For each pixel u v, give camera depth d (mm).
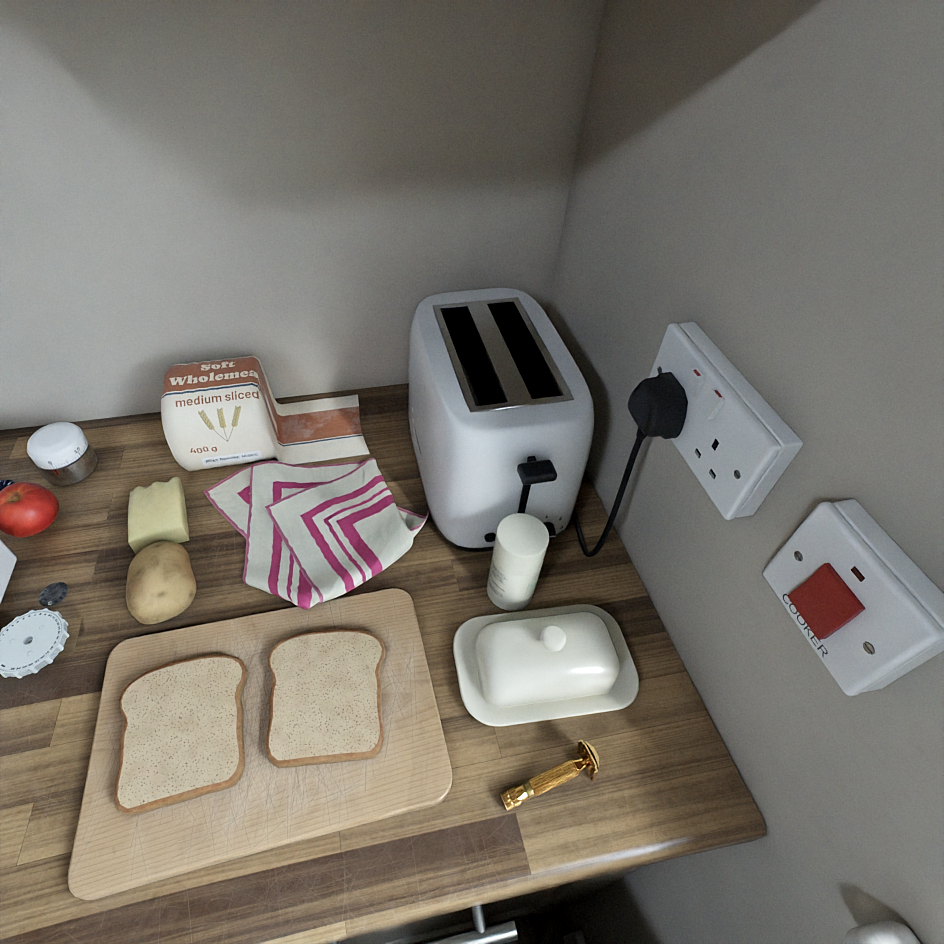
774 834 470
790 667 426
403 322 786
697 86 447
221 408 675
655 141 509
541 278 776
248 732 510
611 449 670
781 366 398
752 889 511
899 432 320
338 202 653
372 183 645
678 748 514
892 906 372
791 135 366
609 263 620
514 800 473
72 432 705
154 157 586
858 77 320
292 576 618
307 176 627
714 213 445
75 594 616
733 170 420
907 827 352
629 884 778
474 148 638
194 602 610
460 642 568
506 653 523
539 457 554
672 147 486
